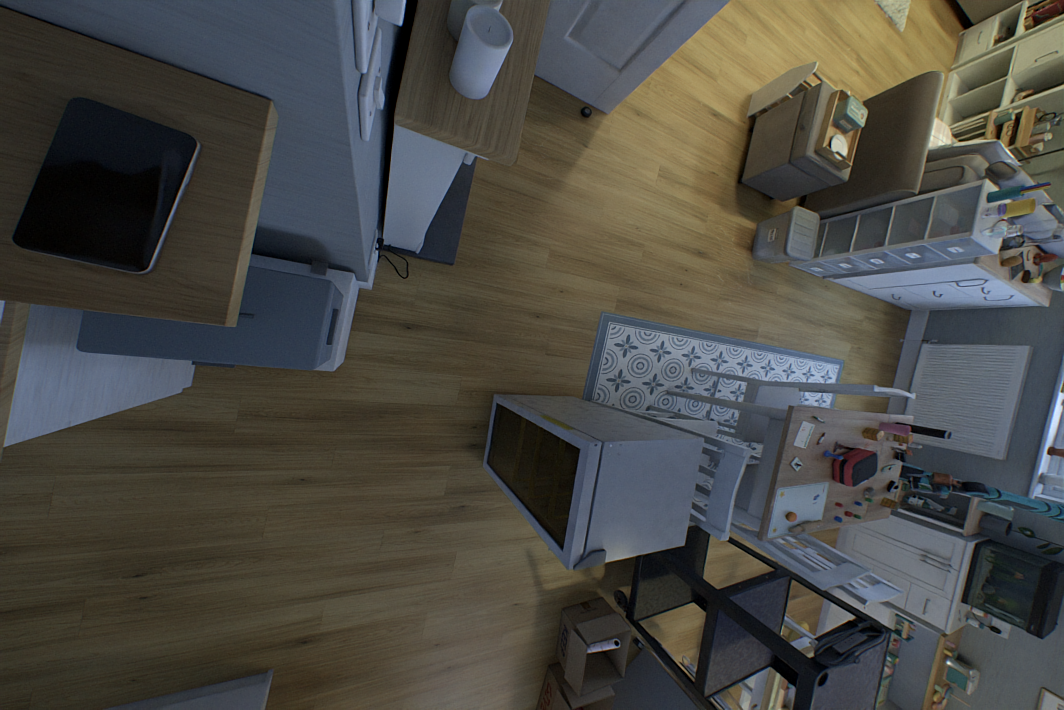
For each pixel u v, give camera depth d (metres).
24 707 1.163
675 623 2.499
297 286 0.750
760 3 2.181
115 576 1.222
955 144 2.050
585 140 1.786
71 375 0.729
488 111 0.603
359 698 1.622
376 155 0.634
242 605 1.389
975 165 1.966
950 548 2.719
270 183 0.488
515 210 1.674
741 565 2.754
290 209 0.589
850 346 3.067
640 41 1.395
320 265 1.016
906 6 2.820
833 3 2.468
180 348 0.682
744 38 2.158
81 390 0.764
